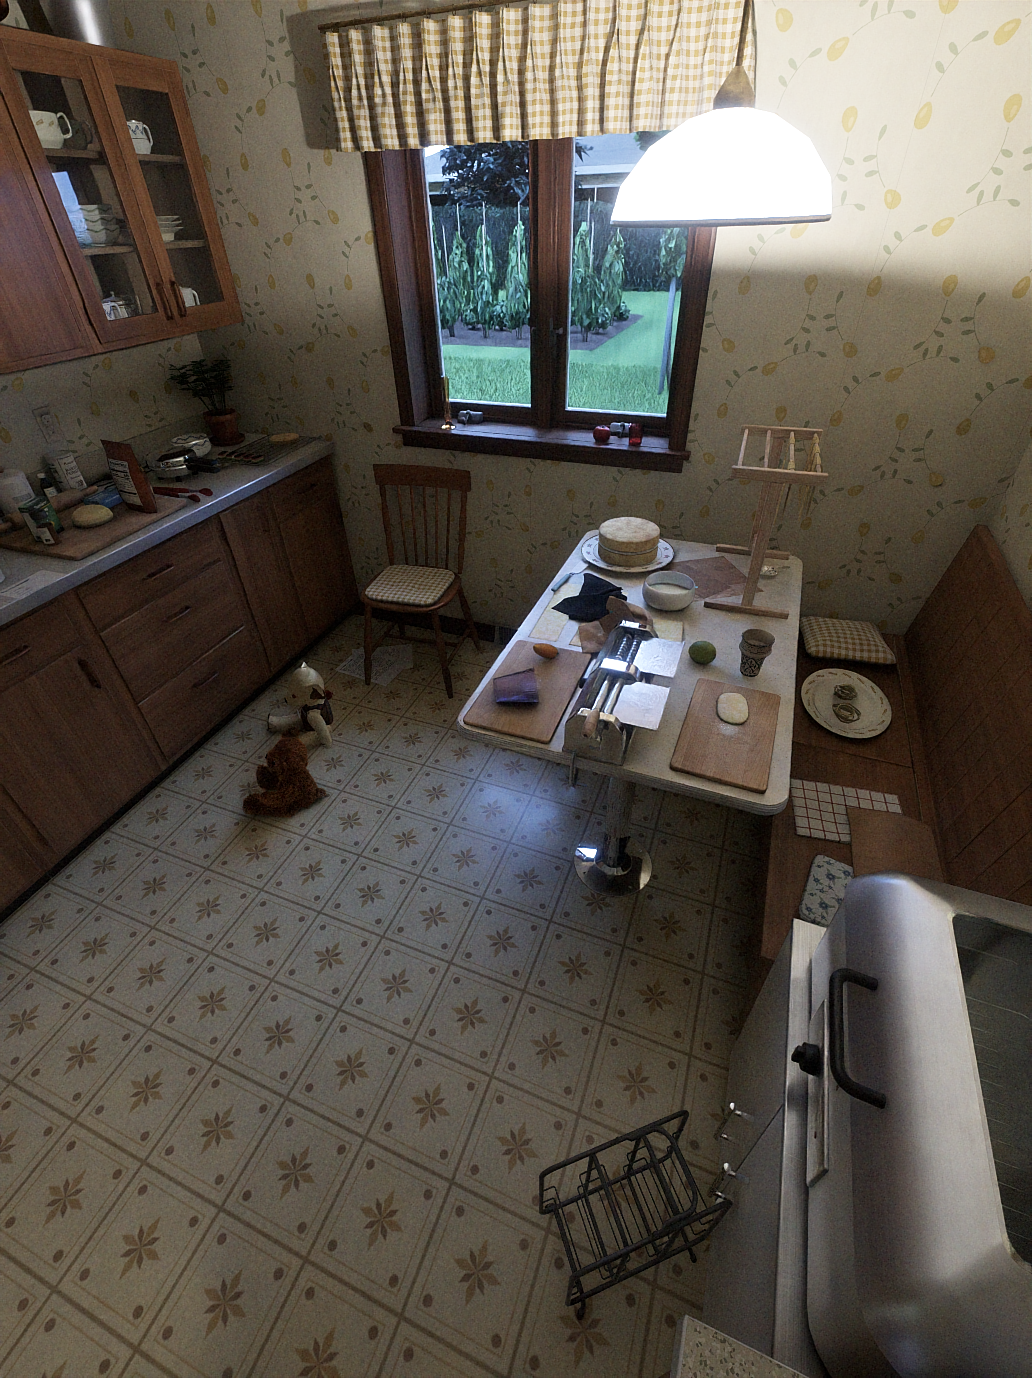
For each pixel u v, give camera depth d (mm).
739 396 2051
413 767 2395
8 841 1793
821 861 1502
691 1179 1065
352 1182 1376
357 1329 1195
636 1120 1454
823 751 1829
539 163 1982
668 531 2418
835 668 2148
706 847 2062
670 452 2197
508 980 1726
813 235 1745
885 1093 684
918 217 1645
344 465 2802
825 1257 694
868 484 2063
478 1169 1388
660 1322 1191
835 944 928
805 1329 716
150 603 2069
